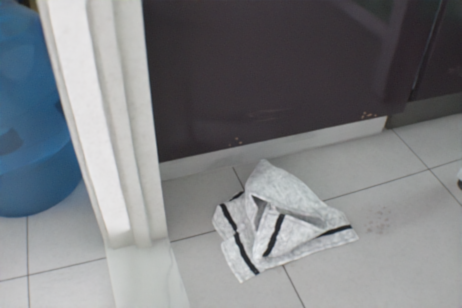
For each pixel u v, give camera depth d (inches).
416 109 39.49
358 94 31.85
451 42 31.64
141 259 27.87
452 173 35.64
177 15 22.26
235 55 25.46
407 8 27.56
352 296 26.21
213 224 30.23
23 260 27.02
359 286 26.79
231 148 33.69
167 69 24.41
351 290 26.56
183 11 22.23
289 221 28.39
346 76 30.06
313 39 26.69
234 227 30.15
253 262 27.87
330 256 28.65
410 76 32.65
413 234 30.24
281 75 27.84
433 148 38.26
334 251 28.98
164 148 28.52
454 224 31.03
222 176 34.31
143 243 28.21
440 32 30.39
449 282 26.92
